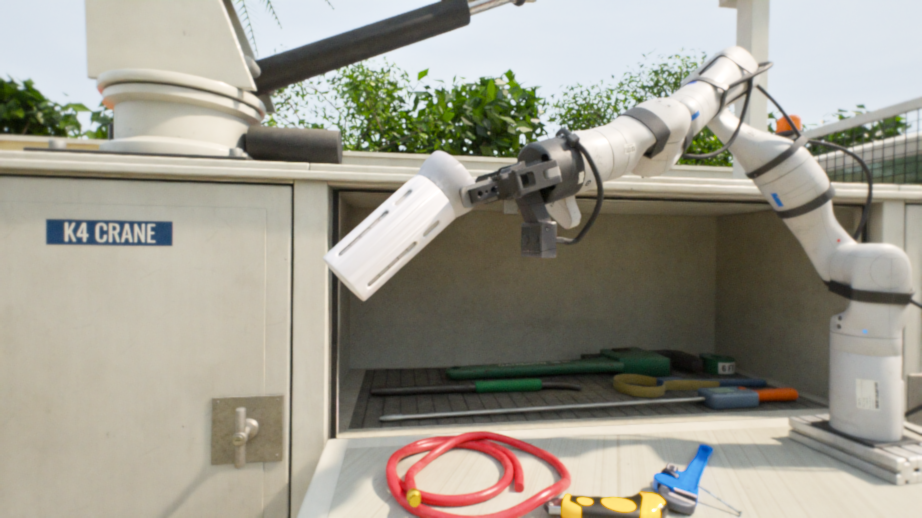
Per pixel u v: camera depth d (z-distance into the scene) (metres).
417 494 0.582
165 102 0.927
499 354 1.447
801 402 1.115
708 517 0.592
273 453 0.816
